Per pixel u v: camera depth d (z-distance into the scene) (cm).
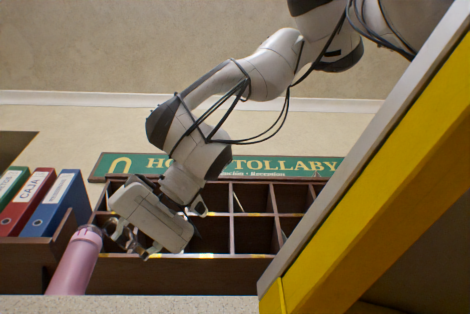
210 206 135.6
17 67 215.2
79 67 216.0
